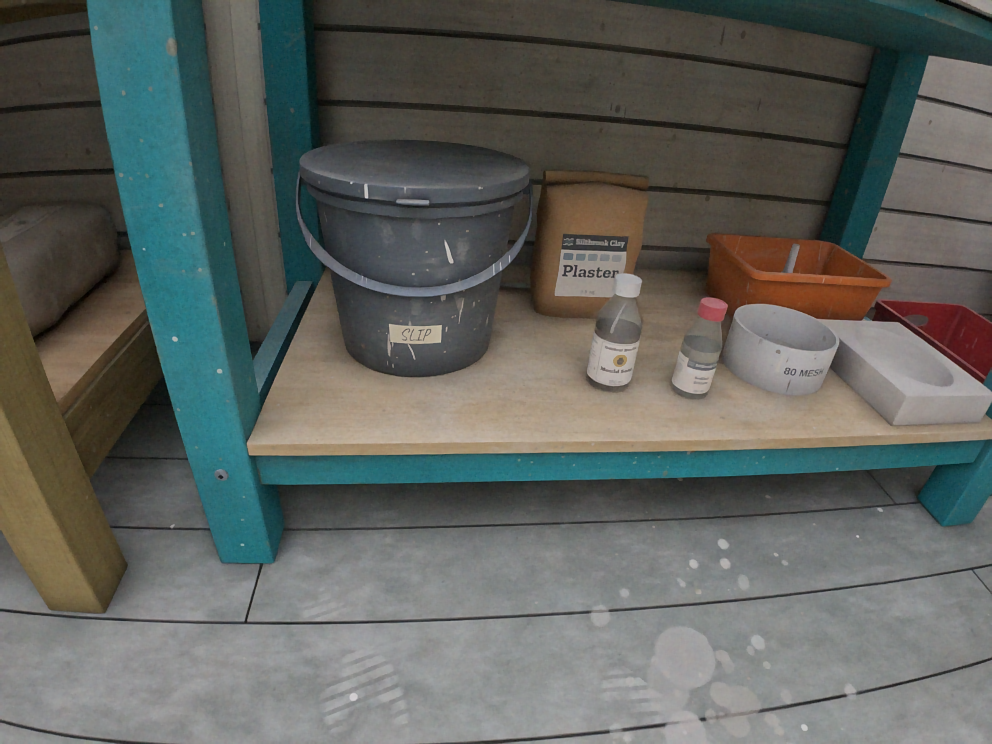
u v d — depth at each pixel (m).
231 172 0.963
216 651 0.579
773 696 0.582
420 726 0.536
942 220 1.165
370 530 0.751
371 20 0.865
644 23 0.909
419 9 0.865
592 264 0.862
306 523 0.752
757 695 0.583
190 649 0.577
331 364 0.733
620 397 0.718
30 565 0.545
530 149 1.004
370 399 0.672
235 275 0.550
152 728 0.497
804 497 0.870
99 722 0.491
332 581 0.676
